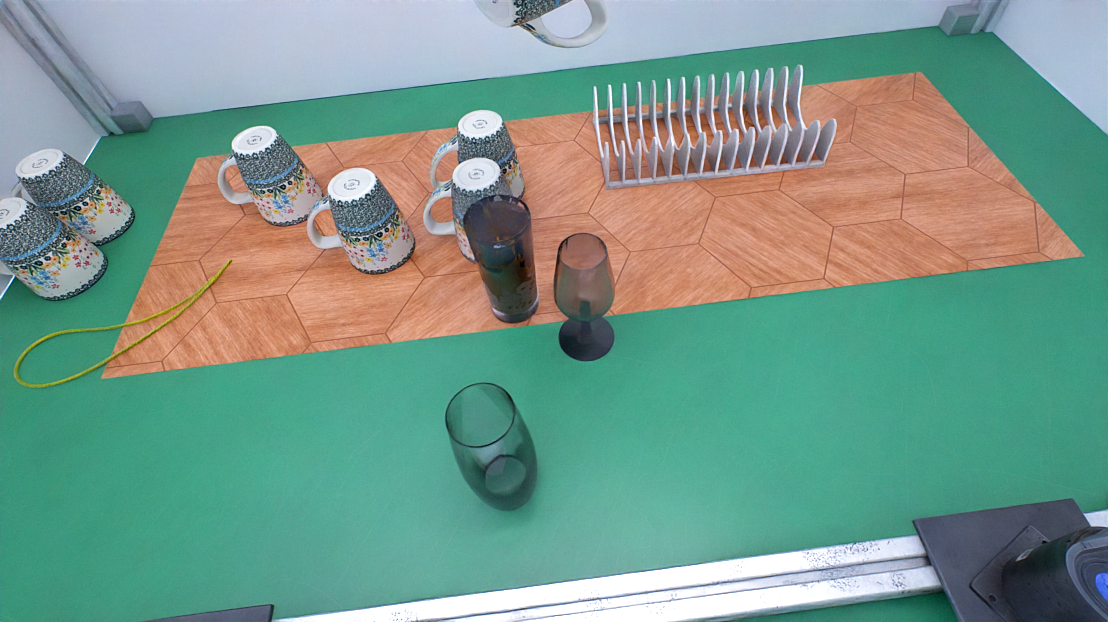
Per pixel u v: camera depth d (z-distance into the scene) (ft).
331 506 1.835
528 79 3.240
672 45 3.234
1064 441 1.816
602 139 2.870
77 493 1.915
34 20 2.670
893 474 1.787
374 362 2.156
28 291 2.487
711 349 2.099
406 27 2.990
